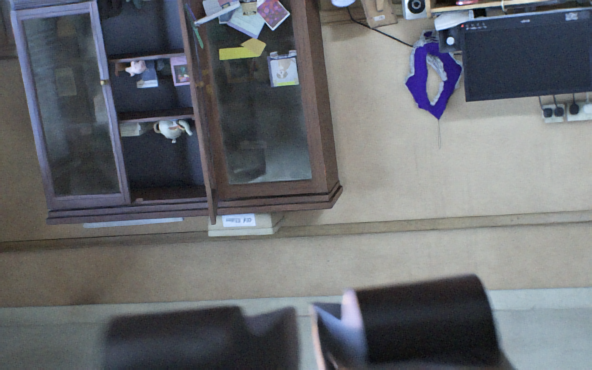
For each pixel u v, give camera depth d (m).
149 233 4.924
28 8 4.531
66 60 4.695
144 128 4.606
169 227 4.891
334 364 0.182
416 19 4.351
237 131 4.644
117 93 4.729
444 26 3.927
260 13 4.186
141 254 4.966
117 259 5.004
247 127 4.396
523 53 4.019
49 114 4.723
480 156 4.450
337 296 4.781
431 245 4.613
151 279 4.991
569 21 3.942
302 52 4.208
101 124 4.546
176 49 4.544
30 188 5.007
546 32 3.977
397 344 0.139
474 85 4.097
